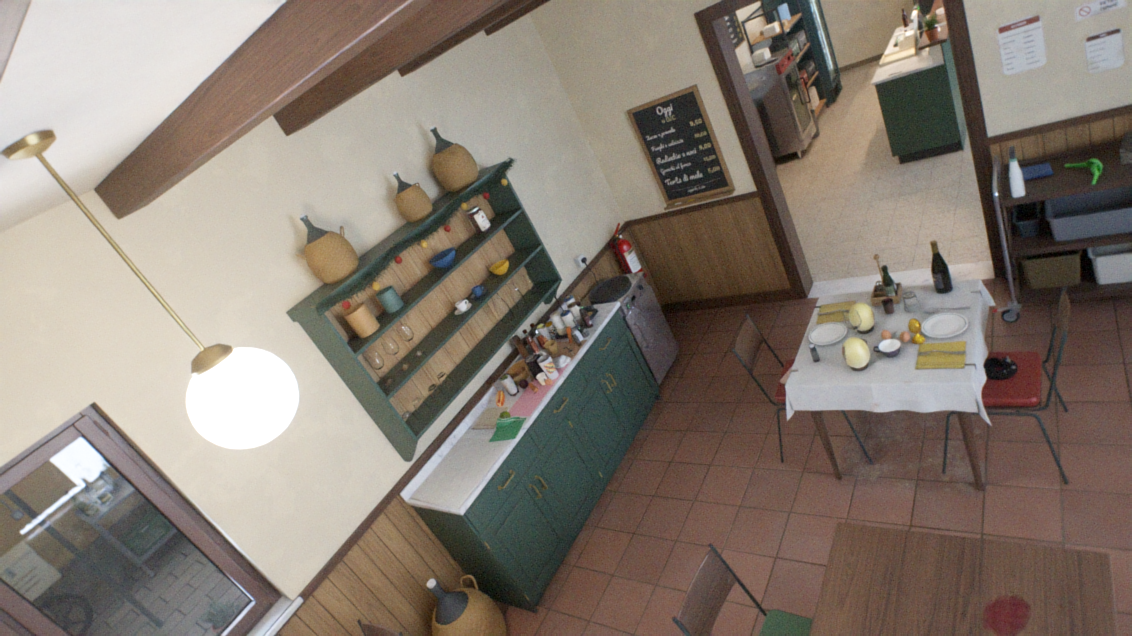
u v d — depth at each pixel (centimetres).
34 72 93.7
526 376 404.3
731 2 395.3
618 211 541.1
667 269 557.3
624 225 542.7
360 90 271.6
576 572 368.6
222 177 290.4
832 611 202.3
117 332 252.9
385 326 322.5
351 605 320.2
